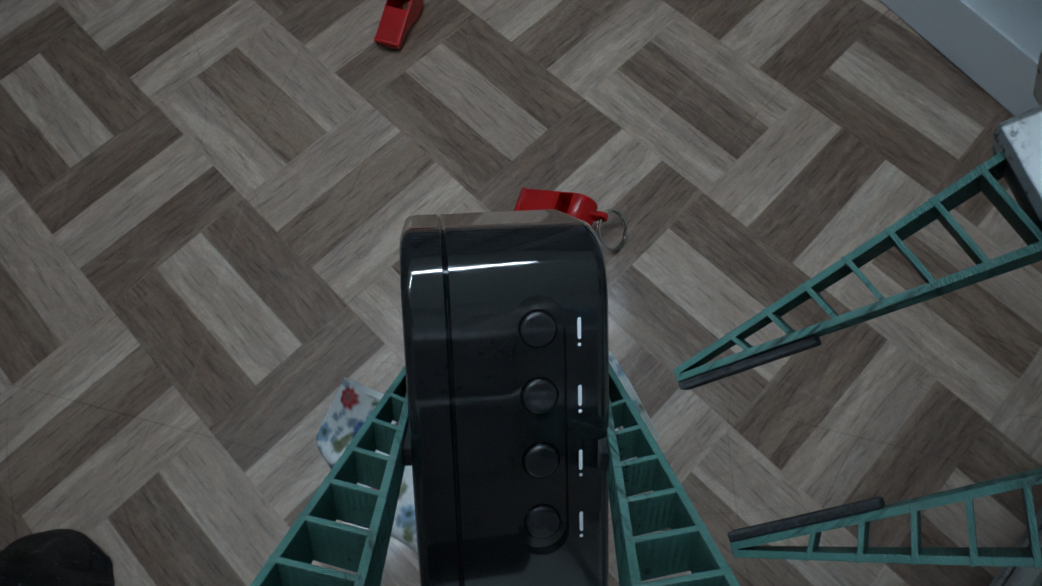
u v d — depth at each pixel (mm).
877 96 466
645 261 422
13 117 470
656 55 481
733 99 466
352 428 370
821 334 145
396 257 426
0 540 366
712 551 114
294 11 501
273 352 404
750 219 432
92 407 393
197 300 417
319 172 449
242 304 416
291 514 370
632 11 496
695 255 423
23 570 305
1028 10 479
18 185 450
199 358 403
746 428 384
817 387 392
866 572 355
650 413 388
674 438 382
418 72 478
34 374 401
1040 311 406
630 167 447
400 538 354
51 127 466
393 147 455
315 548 122
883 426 383
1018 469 372
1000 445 377
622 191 441
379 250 428
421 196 441
